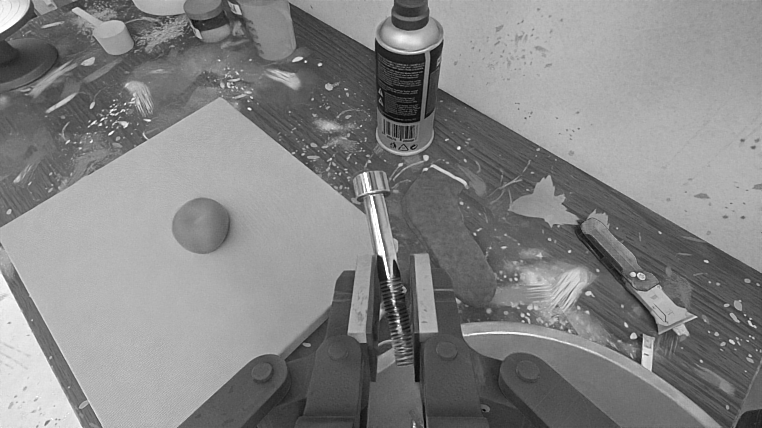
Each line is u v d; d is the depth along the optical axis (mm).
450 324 111
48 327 491
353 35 853
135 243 552
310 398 89
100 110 750
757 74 408
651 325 497
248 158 632
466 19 620
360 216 565
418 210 584
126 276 525
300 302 497
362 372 97
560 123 617
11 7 755
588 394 252
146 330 484
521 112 658
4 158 690
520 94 637
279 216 569
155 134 710
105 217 578
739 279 526
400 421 344
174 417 430
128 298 508
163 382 450
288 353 483
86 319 494
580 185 618
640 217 583
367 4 760
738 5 385
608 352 218
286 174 611
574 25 508
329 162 661
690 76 452
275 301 499
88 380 454
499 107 686
